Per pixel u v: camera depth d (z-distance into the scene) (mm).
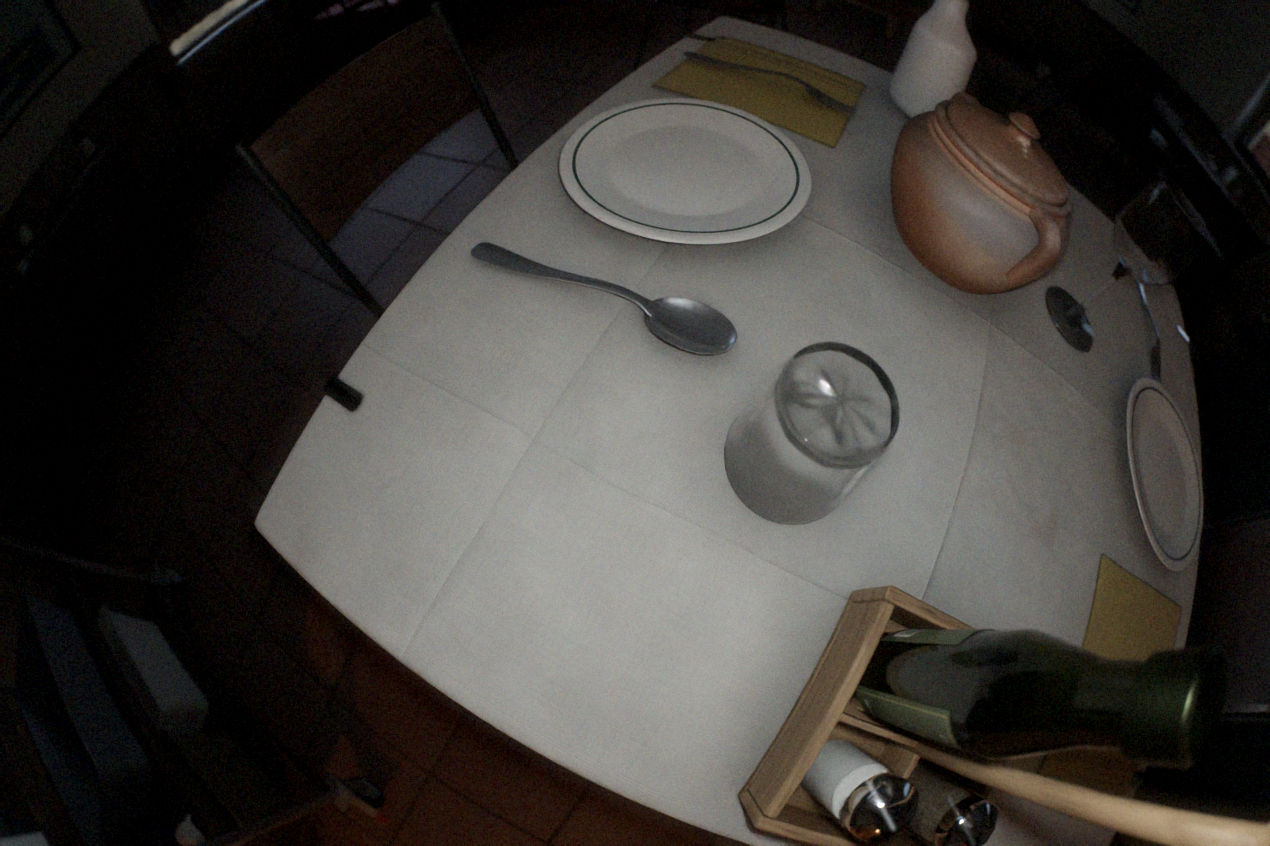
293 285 1273
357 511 278
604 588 263
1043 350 306
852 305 315
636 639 255
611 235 336
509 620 258
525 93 1533
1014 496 271
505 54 1677
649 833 818
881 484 277
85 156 761
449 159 1411
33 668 318
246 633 945
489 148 1416
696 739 236
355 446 291
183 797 385
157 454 1110
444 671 249
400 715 902
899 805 138
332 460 289
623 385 299
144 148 1117
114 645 641
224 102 1433
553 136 378
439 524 275
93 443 1143
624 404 295
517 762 875
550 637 255
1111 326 318
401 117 505
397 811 822
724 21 473
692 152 357
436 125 557
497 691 246
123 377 1229
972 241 253
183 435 1126
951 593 254
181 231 1264
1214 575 315
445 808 832
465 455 288
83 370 1283
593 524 274
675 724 239
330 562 268
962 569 258
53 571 750
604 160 353
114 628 593
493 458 287
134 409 1173
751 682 245
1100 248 354
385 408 299
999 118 221
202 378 1187
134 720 420
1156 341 300
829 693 206
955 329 310
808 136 375
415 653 252
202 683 753
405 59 445
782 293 318
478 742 888
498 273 328
